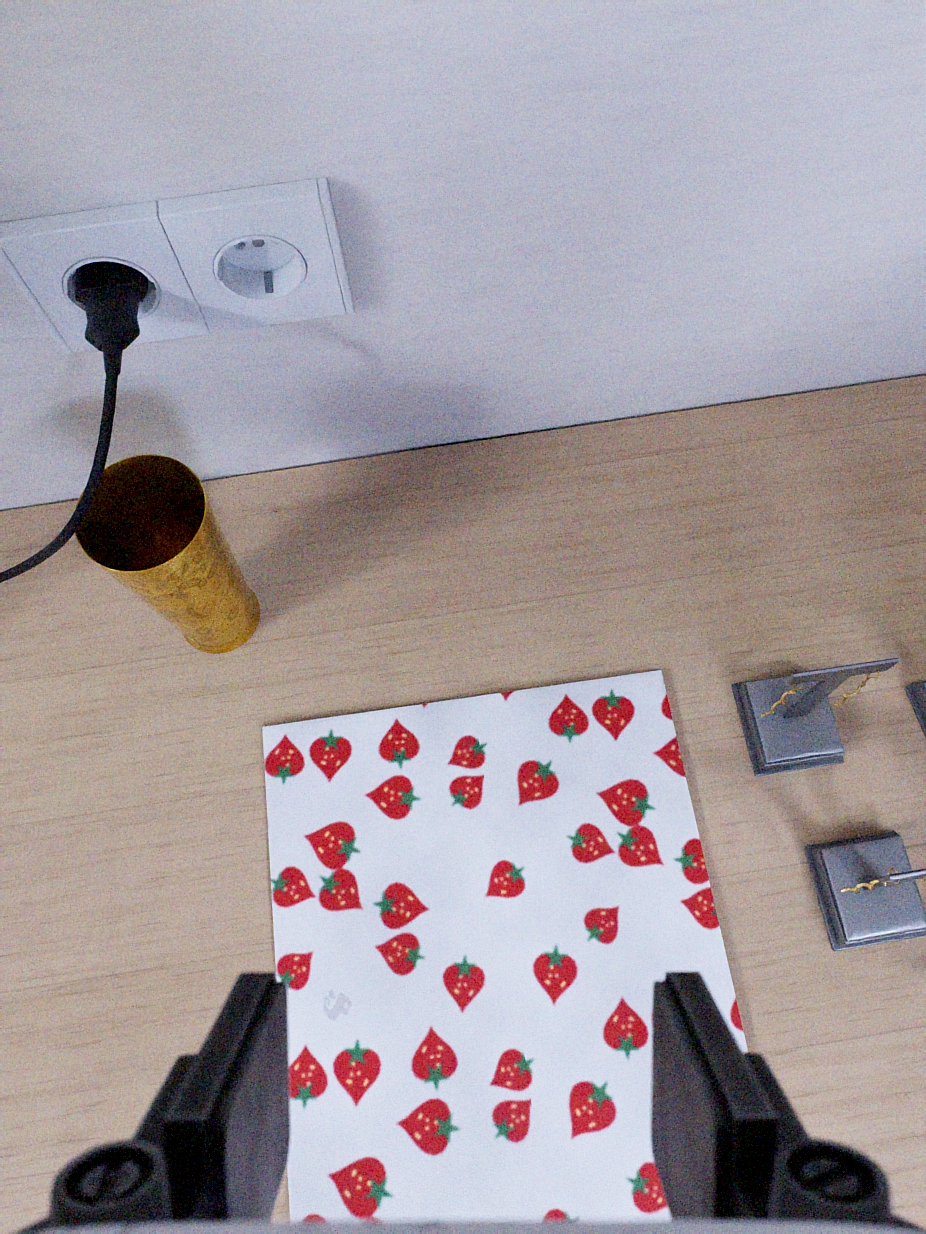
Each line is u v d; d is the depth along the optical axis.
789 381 0.619
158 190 0.403
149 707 0.560
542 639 0.568
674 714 0.548
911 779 0.530
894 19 0.380
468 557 0.591
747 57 0.386
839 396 0.627
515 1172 0.459
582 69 0.380
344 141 0.395
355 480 0.614
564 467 0.613
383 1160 0.463
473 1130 0.466
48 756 0.550
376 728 0.546
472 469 0.615
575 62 0.377
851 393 0.628
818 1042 0.481
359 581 0.587
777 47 0.384
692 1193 0.121
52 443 0.559
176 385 0.527
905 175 0.462
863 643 0.561
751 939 0.500
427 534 0.598
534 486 0.609
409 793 0.531
